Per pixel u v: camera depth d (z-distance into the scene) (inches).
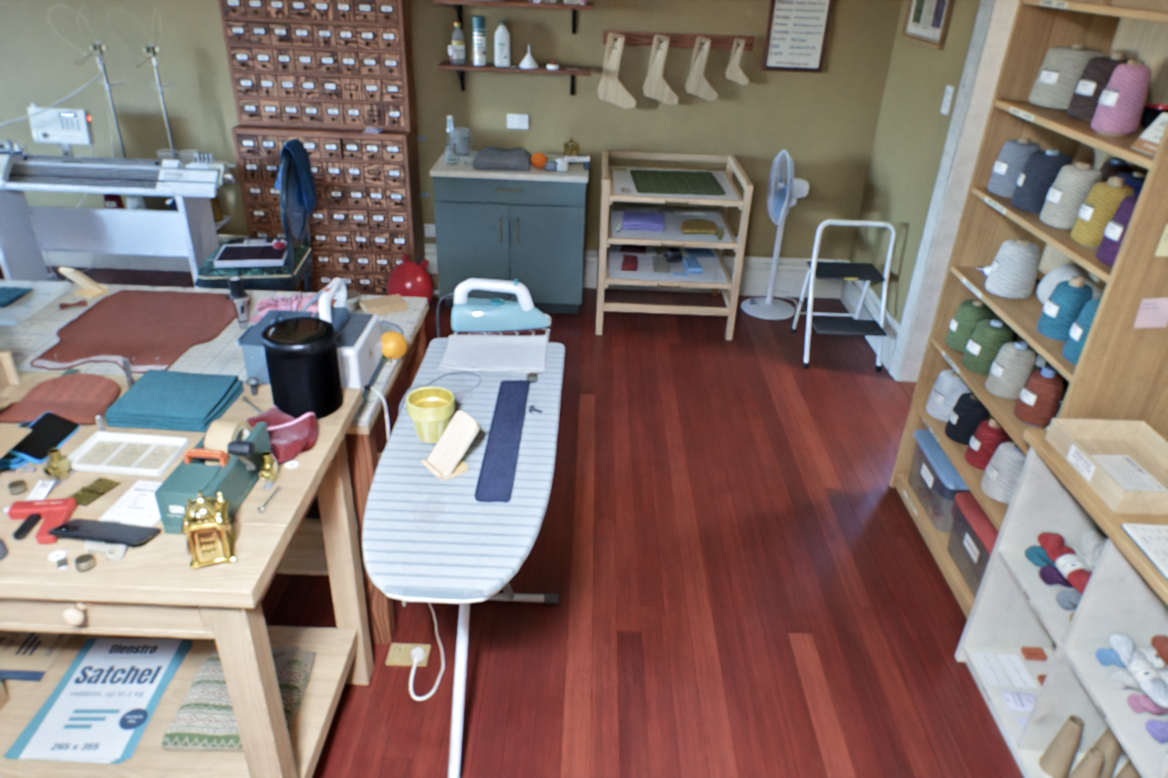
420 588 54.34
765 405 148.79
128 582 52.68
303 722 75.30
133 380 73.95
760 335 175.86
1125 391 80.97
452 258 174.17
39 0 168.98
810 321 161.42
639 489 124.35
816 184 183.93
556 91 175.46
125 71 175.41
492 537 59.18
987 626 93.35
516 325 91.05
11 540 55.85
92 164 164.34
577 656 94.74
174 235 179.56
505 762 82.17
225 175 164.50
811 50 170.07
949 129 139.38
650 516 118.54
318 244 182.01
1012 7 126.89
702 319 182.35
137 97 177.97
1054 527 86.30
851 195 184.96
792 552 112.56
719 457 132.99
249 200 177.45
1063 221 87.77
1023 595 90.97
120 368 86.37
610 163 182.66
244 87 169.81
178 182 163.49
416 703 88.12
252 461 61.29
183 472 57.03
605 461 130.76
